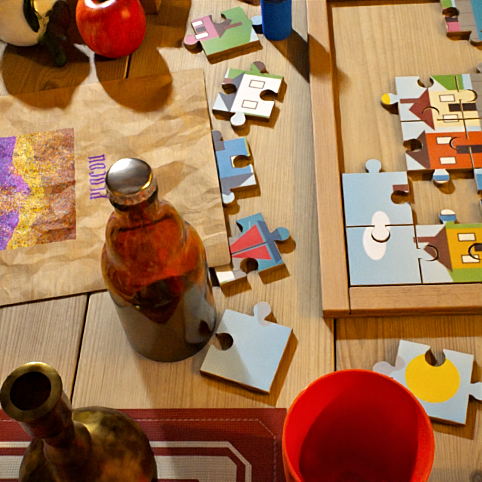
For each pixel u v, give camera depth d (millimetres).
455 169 716
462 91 766
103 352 648
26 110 801
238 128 769
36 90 818
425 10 841
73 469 549
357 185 711
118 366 640
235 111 777
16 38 816
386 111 766
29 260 700
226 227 709
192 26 852
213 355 633
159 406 619
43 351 651
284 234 693
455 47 808
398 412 501
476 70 785
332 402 513
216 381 628
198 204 716
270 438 597
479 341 633
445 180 709
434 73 790
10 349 654
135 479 572
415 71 793
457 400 600
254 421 605
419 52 807
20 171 758
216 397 620
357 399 514
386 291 648
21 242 712
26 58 845
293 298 665
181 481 583
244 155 747
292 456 479
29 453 589
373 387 501
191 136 762
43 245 708
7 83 826
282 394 618
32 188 745
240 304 665
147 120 784
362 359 630
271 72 812
